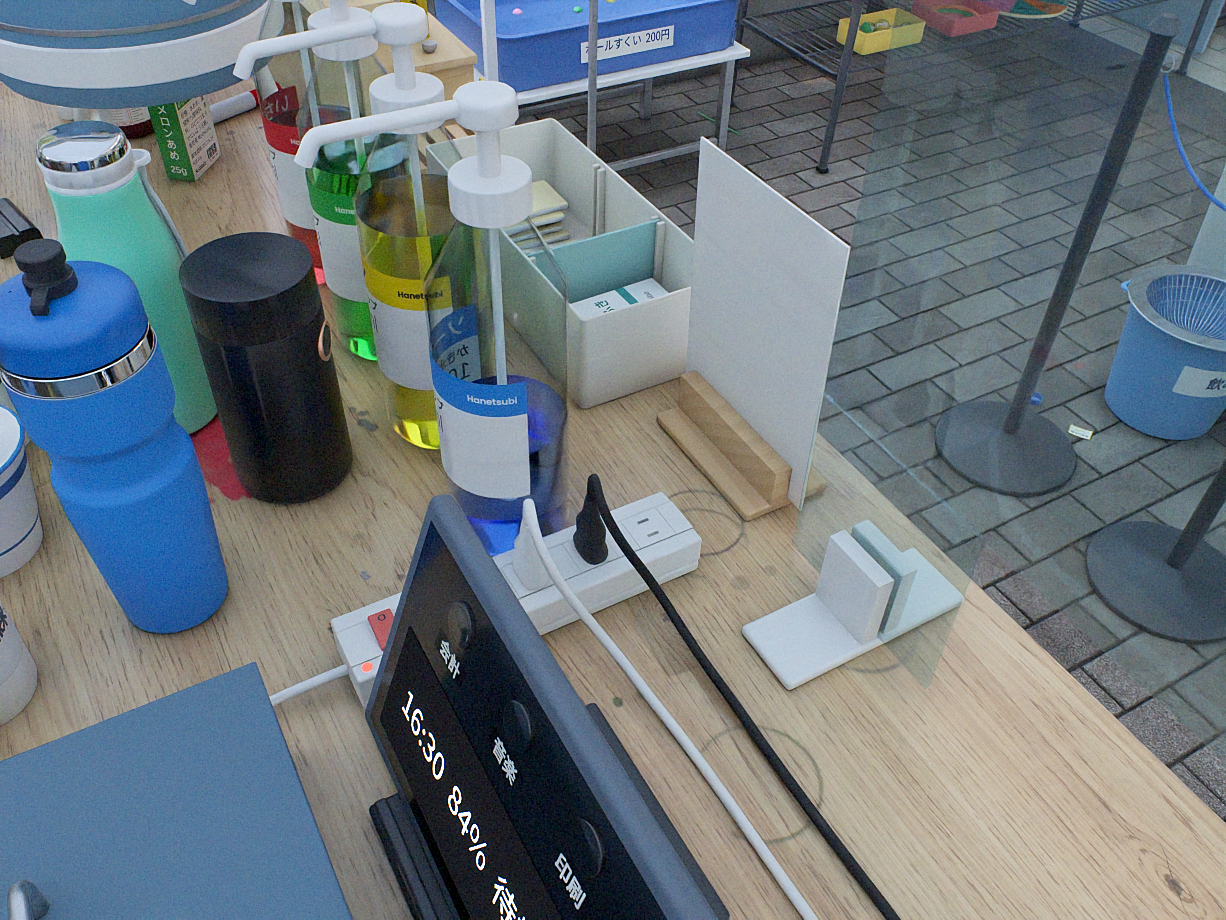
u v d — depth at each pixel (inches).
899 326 95.60
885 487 79.94
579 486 28.87
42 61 31.97
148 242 26.05
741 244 25.95
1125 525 76.81
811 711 23.72
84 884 16.92
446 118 19.76
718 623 25.50
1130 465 82.56
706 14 101.88
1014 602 71.99
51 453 20.51
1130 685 67.08
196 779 18.34
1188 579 72.04
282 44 21.86
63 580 25.94
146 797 18.06
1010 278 102.02
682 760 22.71
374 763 22.46
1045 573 73.95
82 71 32.09
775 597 26.15
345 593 25.87
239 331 23.99
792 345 25.48
